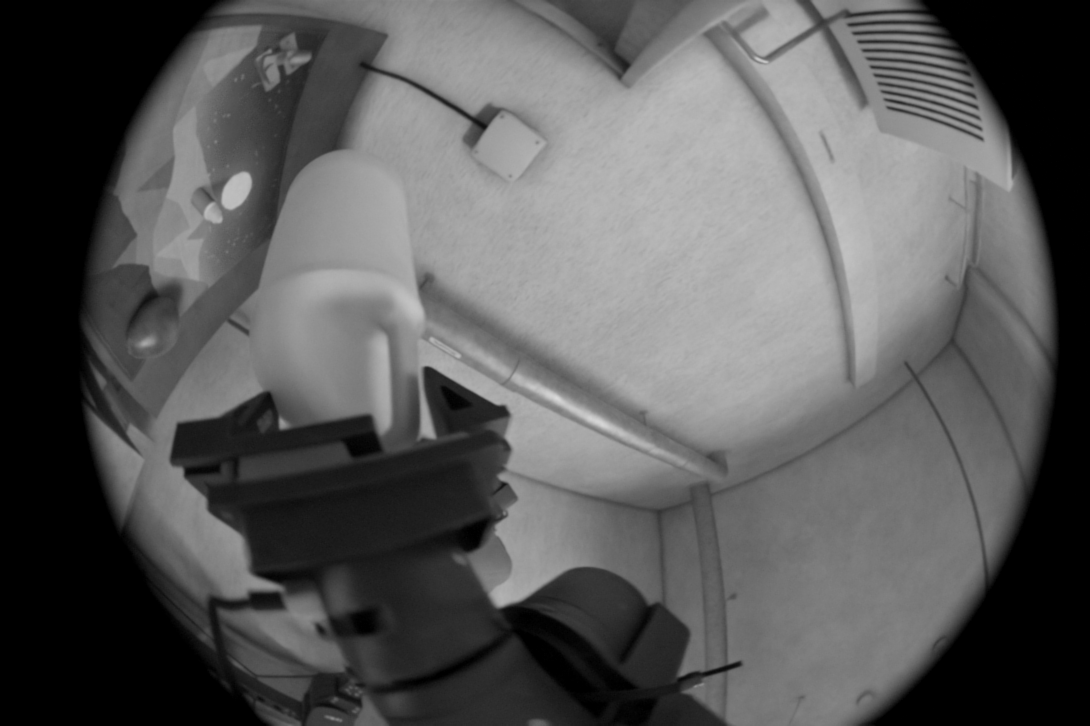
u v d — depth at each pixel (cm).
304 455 5.2
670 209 44.8
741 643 73.7
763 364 70.9
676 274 53.9
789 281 51.7
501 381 56.0
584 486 141.6
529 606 6.8
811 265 47.9
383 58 23.9
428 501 6.3
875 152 25.1
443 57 26.3
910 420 70.0
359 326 12.2
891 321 54.4
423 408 94.3
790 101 22.9
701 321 61.7
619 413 70.9
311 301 9.0
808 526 96.3
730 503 147.3
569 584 8.7
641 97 31.8
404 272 14.3
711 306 58.6
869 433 92.3
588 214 46.7
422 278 56.7
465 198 44.8
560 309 61.5
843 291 47.9
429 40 23.4
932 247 32.0
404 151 37.5
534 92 32.1
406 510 5.8
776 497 124.3
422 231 49.0
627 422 70.9
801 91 21.0
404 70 26.7
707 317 60.7
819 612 54.9
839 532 78.1
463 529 10.5
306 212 10.0
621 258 52.4
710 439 102.1
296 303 8.4
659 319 62.0
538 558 108.7
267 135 14.8
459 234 49.7
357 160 13.5
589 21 23.0
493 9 20.8
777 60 18.7
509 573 26.2
